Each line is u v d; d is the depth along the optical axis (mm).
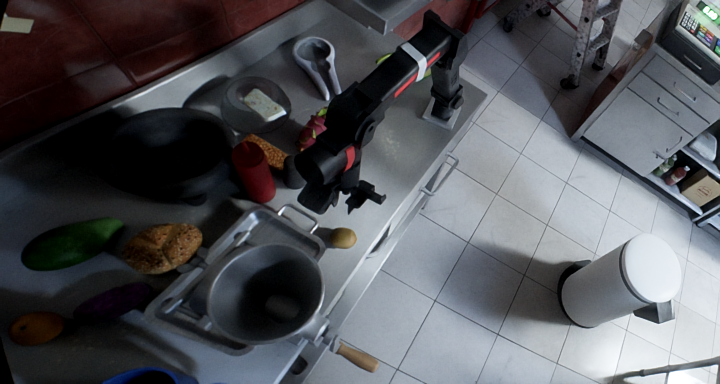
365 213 855
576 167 2462
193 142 666
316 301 503
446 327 1618
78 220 580
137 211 622
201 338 569
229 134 660
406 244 1696
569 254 2132
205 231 663
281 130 829
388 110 1009
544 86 2664
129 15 565
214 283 434
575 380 1799
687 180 2702
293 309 558
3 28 443
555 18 3124
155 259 576
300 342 664
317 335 567
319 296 499
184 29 658
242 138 773
